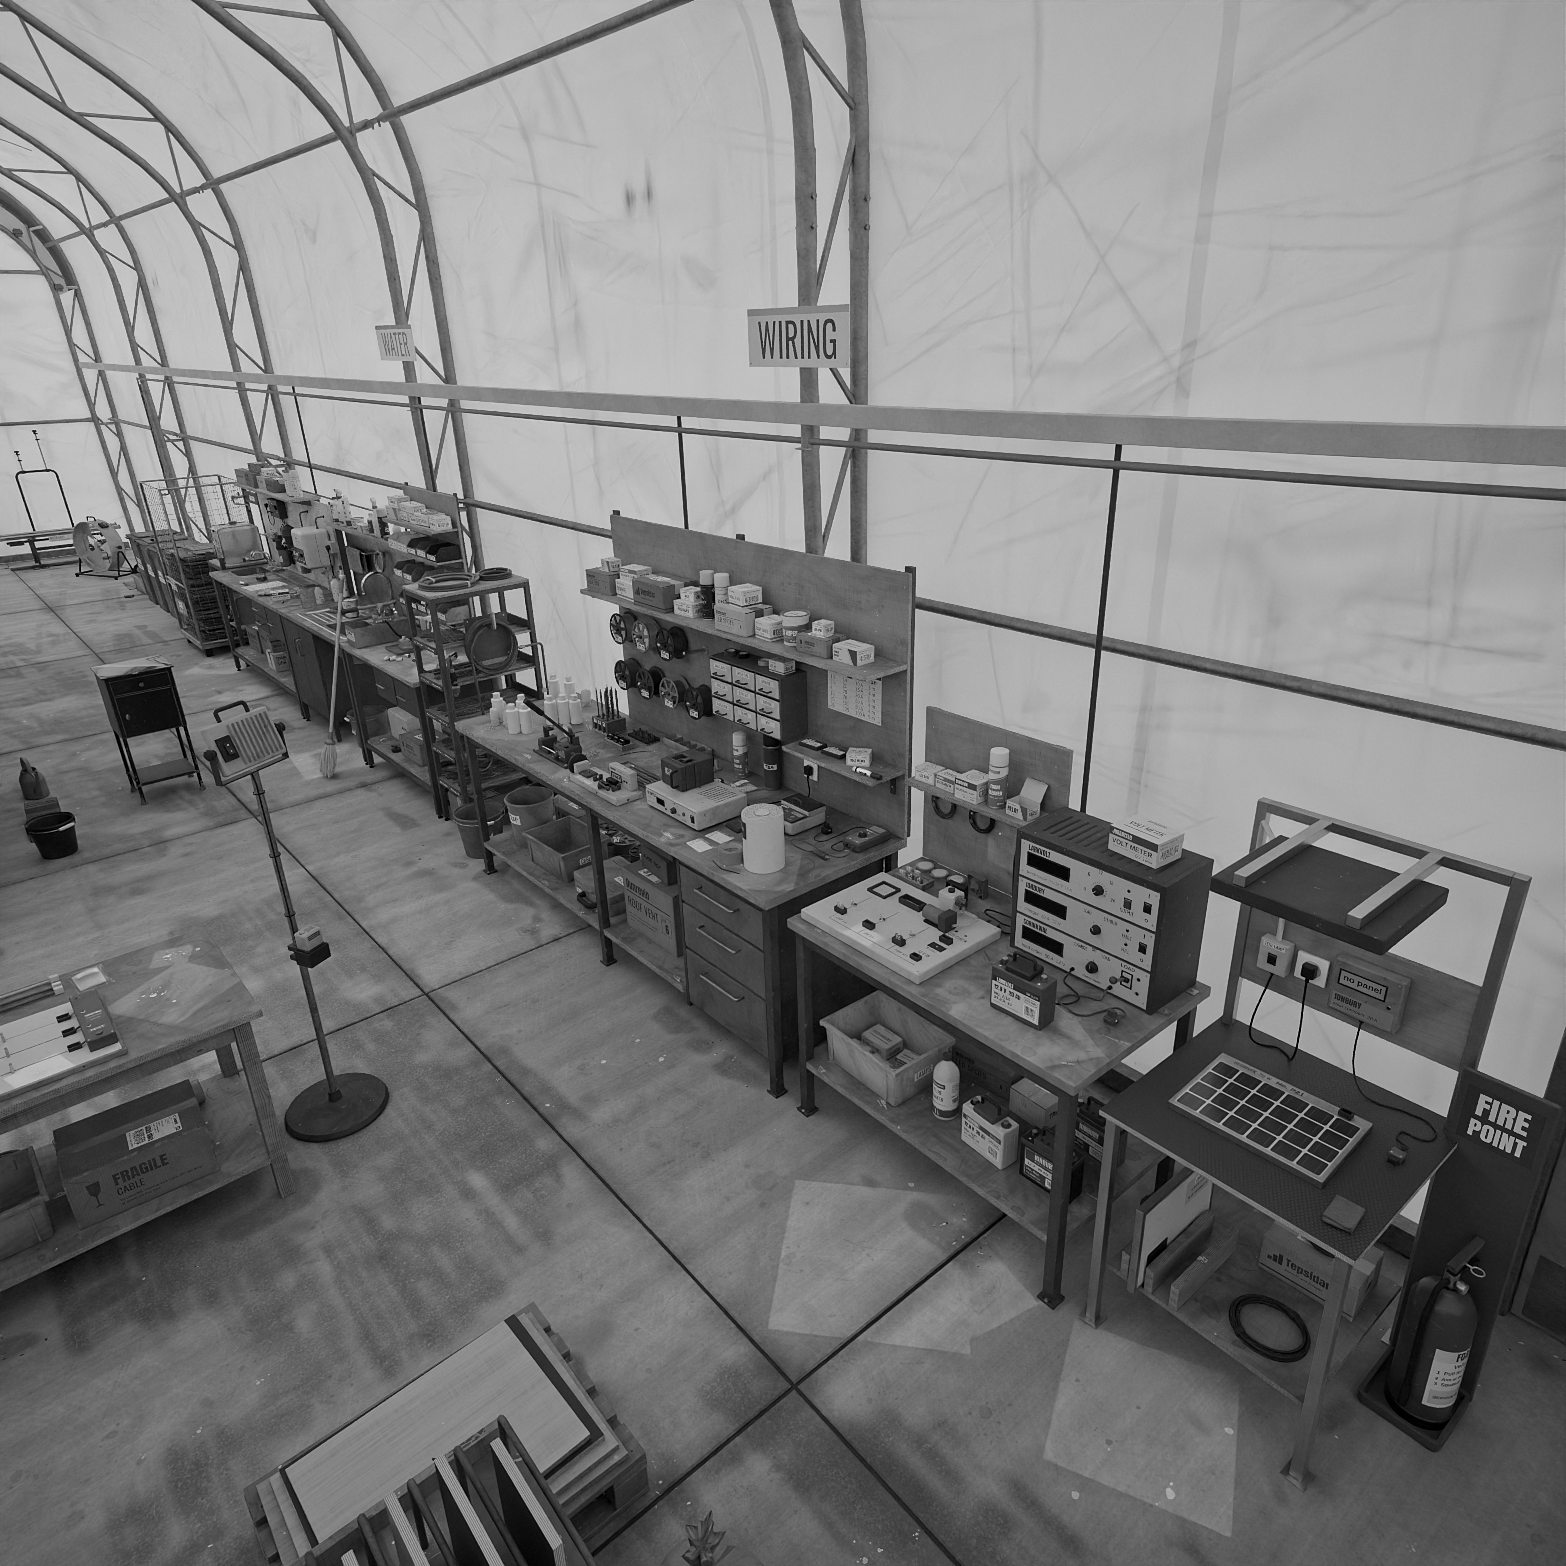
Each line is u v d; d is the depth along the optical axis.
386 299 7.301
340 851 6.273
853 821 4.325
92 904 5.794
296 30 6.298
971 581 4.018
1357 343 2.810
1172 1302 2.967
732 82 4.227
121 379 14.259
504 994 4.855
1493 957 2.592
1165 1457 2.827
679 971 4.615
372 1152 3.956
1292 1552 2.619
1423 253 2.650
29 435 14.599
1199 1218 3.157
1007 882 3.818
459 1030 4.634
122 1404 3.087
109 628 11.348
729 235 4.511
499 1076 4.324
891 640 3.897
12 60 9.080
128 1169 3.473
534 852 5.557
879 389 4.102
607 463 5.750
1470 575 2.760
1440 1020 2.739
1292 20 2.734
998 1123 3.399
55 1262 3.345
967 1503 2.733
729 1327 3.215
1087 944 3.264
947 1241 3.479
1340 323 2.827
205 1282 3.457
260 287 9.131
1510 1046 3.019
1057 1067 2.952
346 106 6.040
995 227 3.526
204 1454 2.939
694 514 5.267
